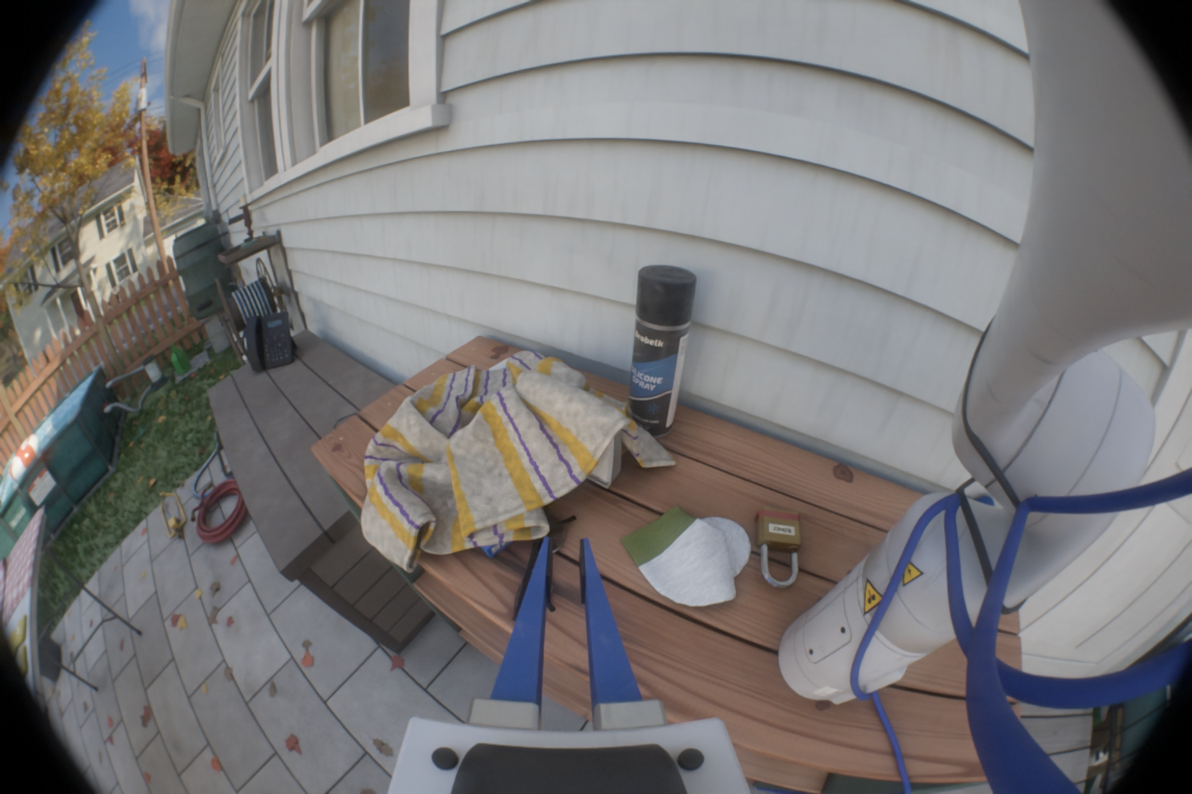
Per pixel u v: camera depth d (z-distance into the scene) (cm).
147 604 59.1
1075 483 5.5
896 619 14.1
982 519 12.8
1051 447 6.6
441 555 34.1
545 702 81.6
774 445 48.3
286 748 48.6
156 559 78.5
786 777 34.9
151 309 181.7
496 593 31.4
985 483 10.3
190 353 241.4
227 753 34.7
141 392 184.1
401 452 41.5
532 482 36.8
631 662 26.6
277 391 94.0
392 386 97.4
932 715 16.7
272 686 63.8
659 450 45.1
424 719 6.0
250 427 79.4
